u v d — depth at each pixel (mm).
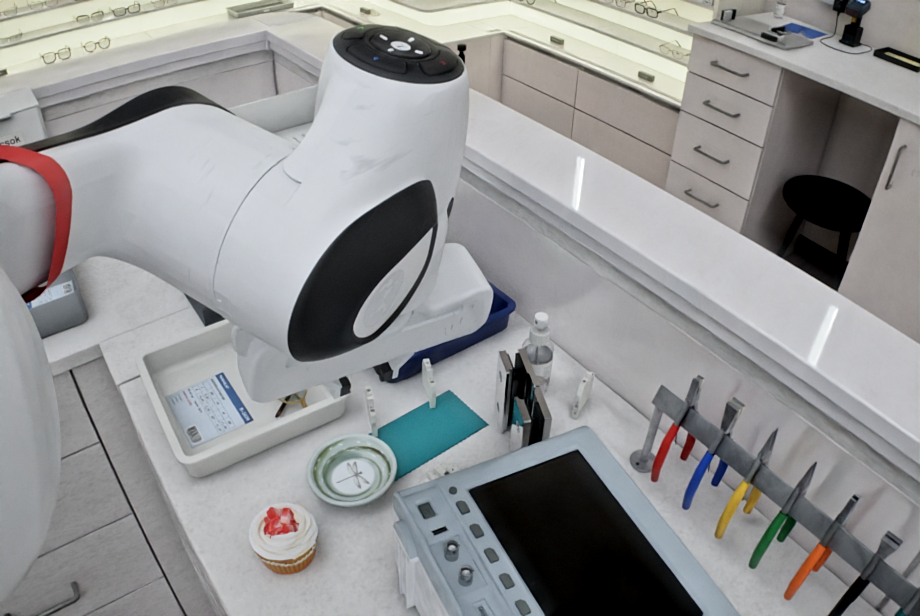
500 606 525
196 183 321
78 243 304
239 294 323
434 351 892
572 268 866
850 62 2052
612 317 838
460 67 355
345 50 336
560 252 874
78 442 1004
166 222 325
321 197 317
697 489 764
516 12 3453
